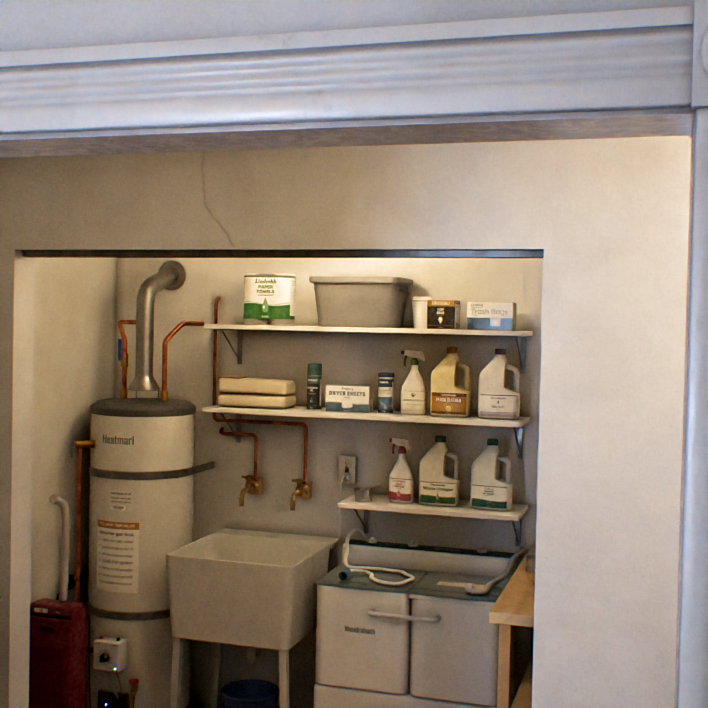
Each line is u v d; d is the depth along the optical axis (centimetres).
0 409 364.6
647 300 299.0
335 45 114.2
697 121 103.4
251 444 468.5
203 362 474.8
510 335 402.9
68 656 400.1
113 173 349.5
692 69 102.6
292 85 116.3
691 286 104.0
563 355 306.3
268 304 442.8
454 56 110.8
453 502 421.3
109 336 482.1
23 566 372.0
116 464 435.0
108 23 124.6
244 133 121.1
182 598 414.7
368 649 399.1
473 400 438.0
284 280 441.3
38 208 358.4
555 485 307.8
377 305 422.6
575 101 106.8
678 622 106.5
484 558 419.6
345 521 455.9
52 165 356.5
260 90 117.6
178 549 426.9
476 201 313.1
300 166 329.6
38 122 125.6
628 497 301.6
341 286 426.1
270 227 333.1
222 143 128.3
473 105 109.9
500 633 327.9
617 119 108.5
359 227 324.2
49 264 433.9
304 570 413.4
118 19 124.2
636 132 115.4
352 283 424.5
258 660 438.6
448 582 407.0
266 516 467.0
